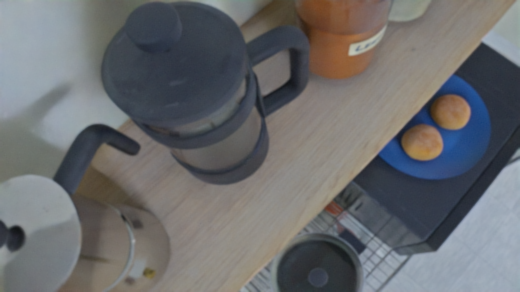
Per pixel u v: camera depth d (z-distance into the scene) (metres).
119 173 0.407
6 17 0.239
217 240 0.372
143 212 0.358
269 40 0.275
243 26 0.465
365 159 0.389
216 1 0.401
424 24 0.444
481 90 0.768
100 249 0.243
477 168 0.708
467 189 0.696
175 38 0.205
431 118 0.750
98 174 0.409
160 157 0.410
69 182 0.239
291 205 0.378
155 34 0.195
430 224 0.679
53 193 0.225
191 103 0.218
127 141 0.283
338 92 0.420
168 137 0.253
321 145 0.399
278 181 0.388
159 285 0.360
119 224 0.285
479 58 0.797
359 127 0.402
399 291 1.640
